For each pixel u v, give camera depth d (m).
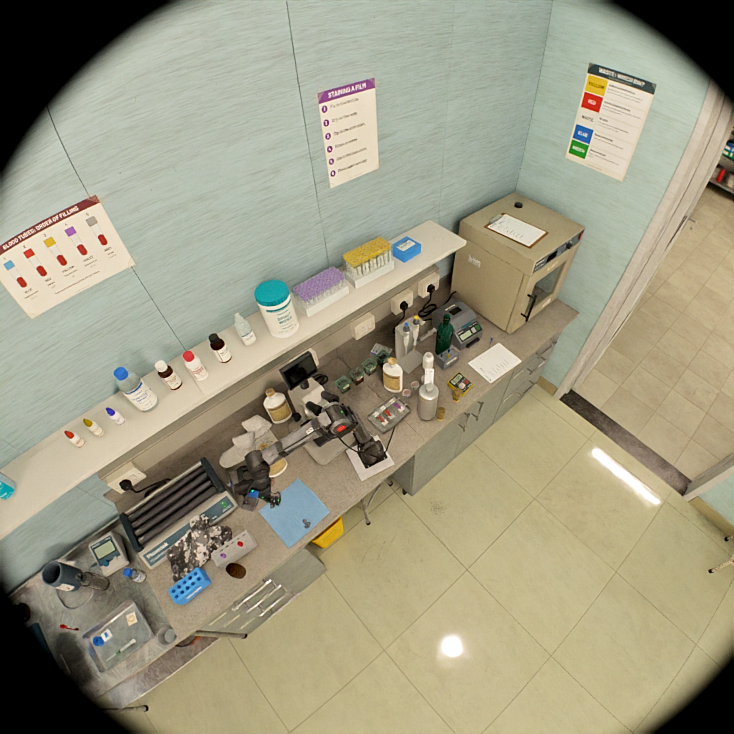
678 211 1.571
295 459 1.533
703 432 2.494
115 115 0.727
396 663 1.794
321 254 1.404
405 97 1.200
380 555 2.107
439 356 1.749
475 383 1.734
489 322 1.956
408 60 1.112
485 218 1.707
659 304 3.244
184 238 1.025
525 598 1.955
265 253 1.240
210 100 0.843
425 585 2.011
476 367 1.786
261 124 0.965
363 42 0.984
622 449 2.445
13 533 1.159
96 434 1.064
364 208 1.401
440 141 1.432
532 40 1.372
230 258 1.165
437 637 1.861
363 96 1.102
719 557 2.003
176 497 1.369
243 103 0.899
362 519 2.228
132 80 0.702
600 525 2.165
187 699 1.674
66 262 0.845
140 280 1.011
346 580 2.033
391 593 1.991
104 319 1.003
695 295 3.320
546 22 1.346
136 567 1.392
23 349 0.884
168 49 0.706
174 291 1.104
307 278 1.431
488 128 1.557
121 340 1.077
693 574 1.963
